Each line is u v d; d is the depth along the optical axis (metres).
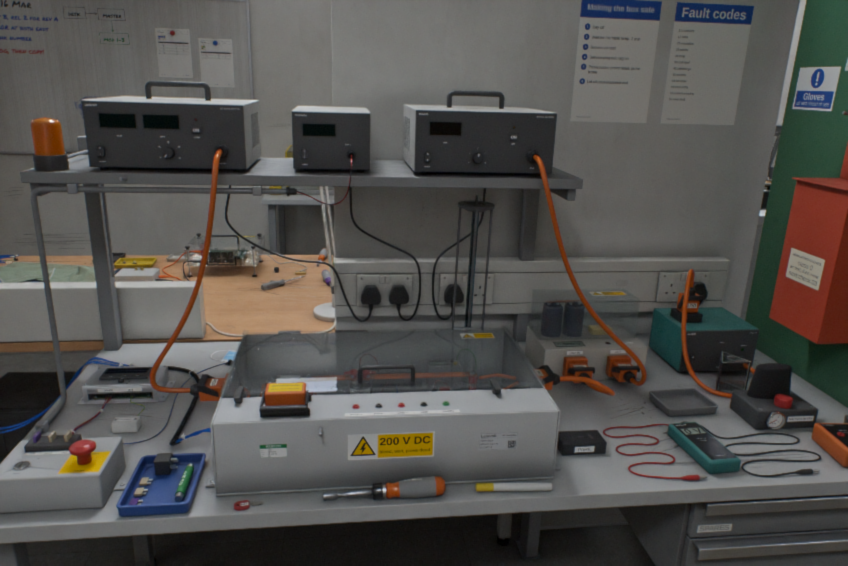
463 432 1.140
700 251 1.867
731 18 1.678
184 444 1.270
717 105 1.743
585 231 1.803
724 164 1.797
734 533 1.264
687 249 1.860
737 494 1.198
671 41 1.676
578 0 1.616
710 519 1.246
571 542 2.229
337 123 1.331
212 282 2.262
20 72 4.113
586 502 1.159
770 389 1.431
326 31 4.286
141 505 1.053
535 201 1.711
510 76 1.650
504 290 1.772
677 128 1.748
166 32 4.151
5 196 4.336
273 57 4.291
